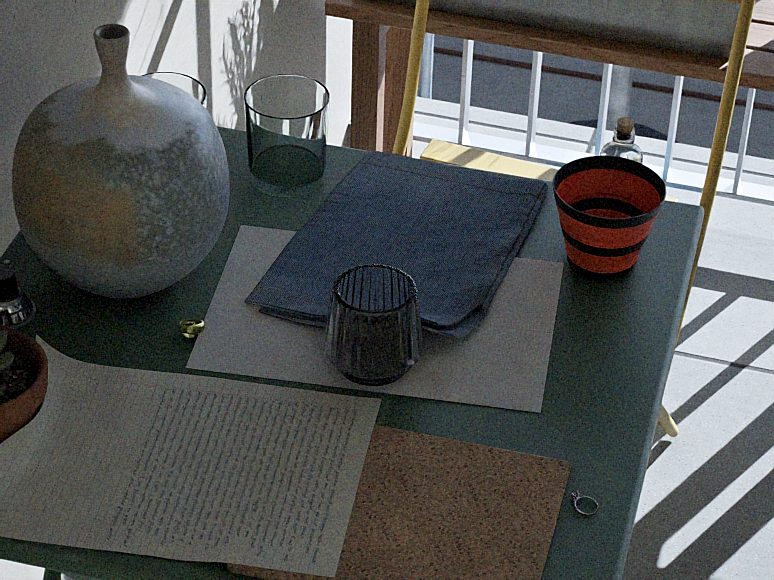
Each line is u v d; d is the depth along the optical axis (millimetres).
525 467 1554
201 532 1490
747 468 2627
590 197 1785
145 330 1685
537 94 3030
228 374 1641
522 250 1793
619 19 2657
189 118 1641
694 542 2512
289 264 1756
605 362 1667
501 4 2696
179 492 1525
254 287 1736
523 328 1700
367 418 1595
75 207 1601
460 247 1784
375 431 1583
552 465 1556
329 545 1478
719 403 2732
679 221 1837
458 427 1596
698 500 2574
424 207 1834
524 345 1682
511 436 1589
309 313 1697
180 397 1614
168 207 1612
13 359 1561
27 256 1765
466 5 2714
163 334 1681
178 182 1611
